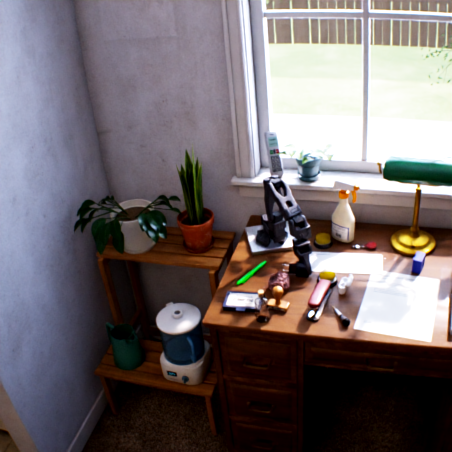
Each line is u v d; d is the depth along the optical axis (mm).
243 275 1718
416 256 1634
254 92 1857
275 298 1546
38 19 1605
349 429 2028
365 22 1645
